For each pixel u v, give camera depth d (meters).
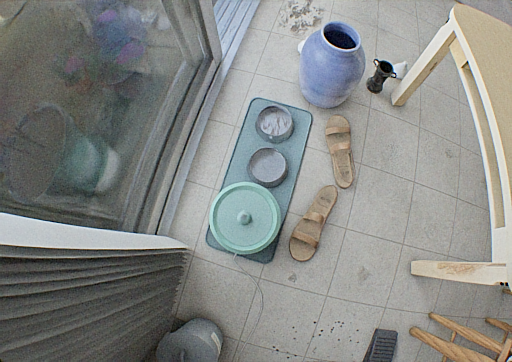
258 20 1.076
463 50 0.511
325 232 0.877
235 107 0.981
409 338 0.776
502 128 0.398
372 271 0.842
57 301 0.257
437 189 0.895
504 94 0.416
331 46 0.670
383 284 0.830
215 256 0.869
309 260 0.859
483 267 0.452
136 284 0.496
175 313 0.827
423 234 0.861
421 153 0.928
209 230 0.885
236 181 0.918
